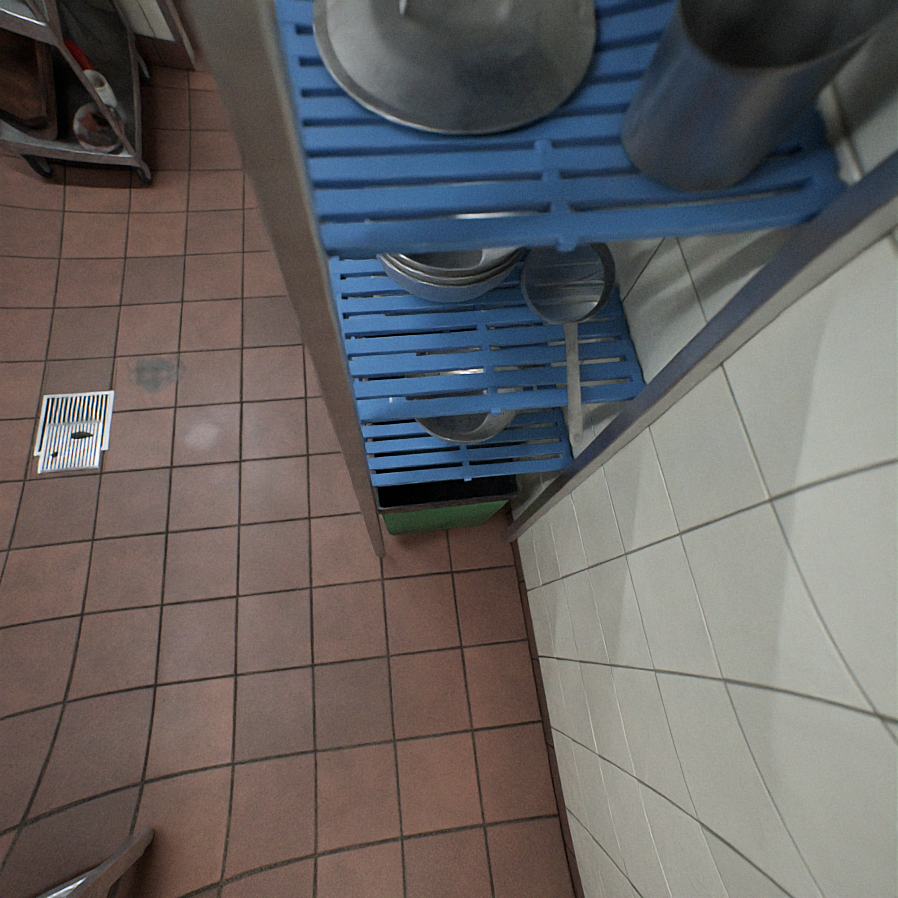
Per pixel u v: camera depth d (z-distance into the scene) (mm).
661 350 782
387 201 462
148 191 2389
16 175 2363
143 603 1756
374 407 792
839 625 526
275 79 270
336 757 1620
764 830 695
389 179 476
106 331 2121
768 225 478
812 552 541
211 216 2356
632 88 526
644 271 810
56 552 1804
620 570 993
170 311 2168
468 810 1586
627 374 832
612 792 1147
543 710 1654
